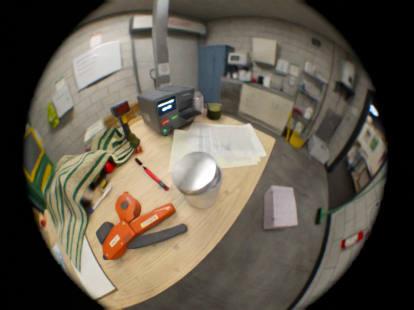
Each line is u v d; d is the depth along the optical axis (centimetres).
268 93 168.9
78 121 93.0
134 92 170.2
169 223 21.2
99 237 11.5
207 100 298.2
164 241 18.0
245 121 237.4
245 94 204.2
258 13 59.7
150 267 12.6
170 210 20.9
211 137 43.0
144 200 24.6
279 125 191.0
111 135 37.1
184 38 159.5
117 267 9.4
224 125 50.0
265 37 113.7
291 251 59.0
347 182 96.3
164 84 56.2
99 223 16.5
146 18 54.8
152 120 40.3
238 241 80.3
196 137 42.8
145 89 182.7
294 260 48.7
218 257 69.7
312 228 69.4
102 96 117.2
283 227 78.1
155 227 20.0
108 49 65.6
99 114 129.3
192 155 21.2
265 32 102.6
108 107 139.8
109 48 65.7
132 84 156.0
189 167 19.3
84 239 10.0
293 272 36.7
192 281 50.1
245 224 92.5
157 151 37.5
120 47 81.5
